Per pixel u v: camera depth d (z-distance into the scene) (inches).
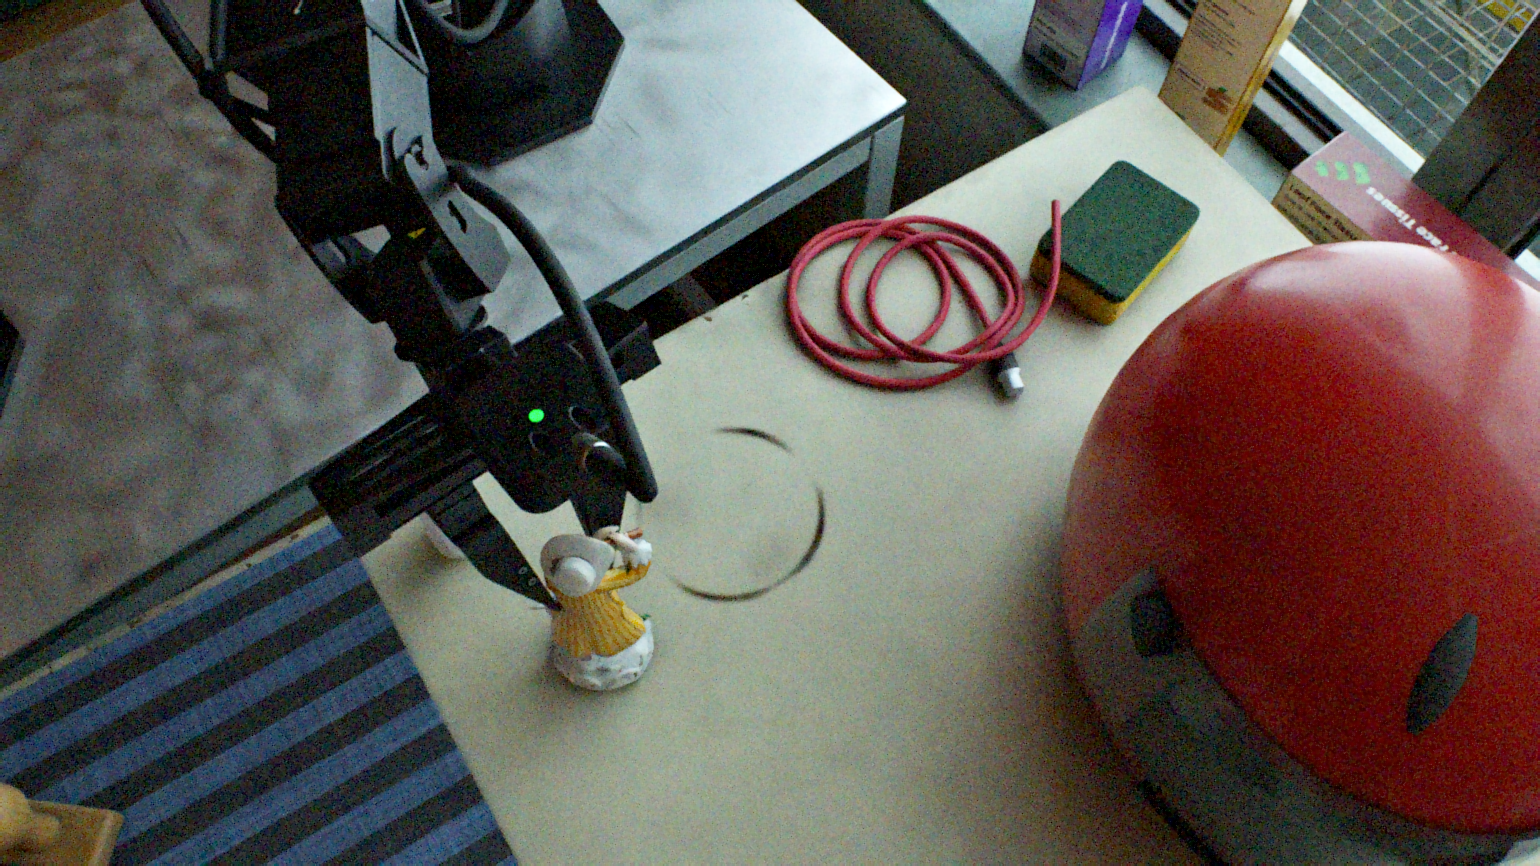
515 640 24.37
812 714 23.75
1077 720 23.78
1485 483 15.66
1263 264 20.13
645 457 13.91
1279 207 31.85
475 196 15.99
